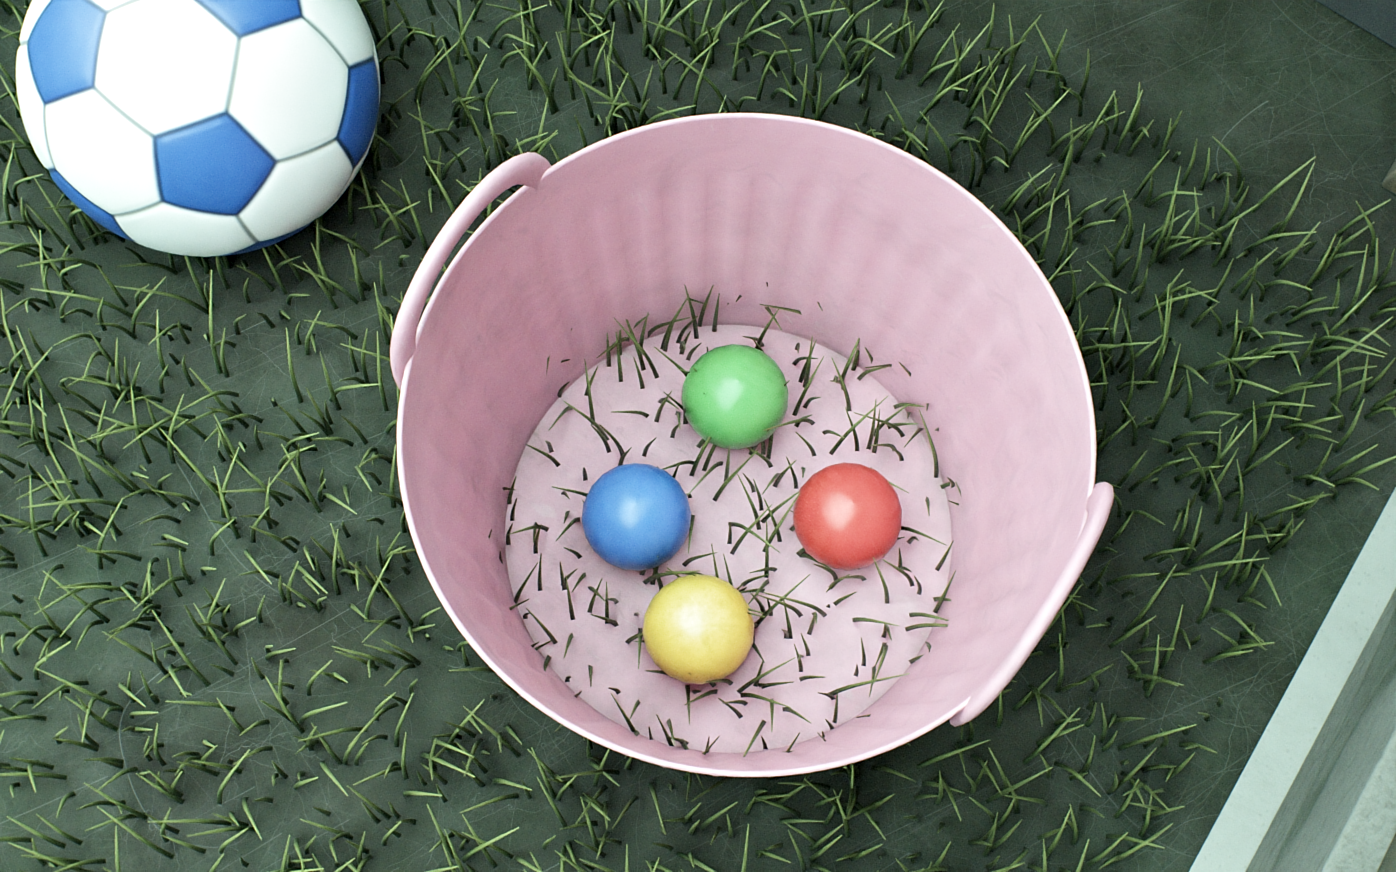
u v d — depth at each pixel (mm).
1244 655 1169
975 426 1116
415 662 1148
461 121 1268
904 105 1278
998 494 1092
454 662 1158
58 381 1208
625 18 1294
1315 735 1155
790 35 1292
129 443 1129
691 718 1142
